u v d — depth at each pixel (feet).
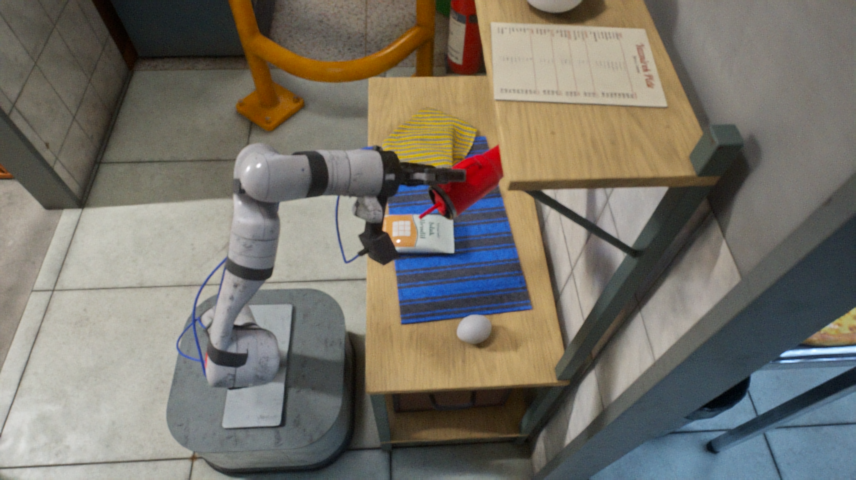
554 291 4.465
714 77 2.131
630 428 3.408
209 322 3.749
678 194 2.105
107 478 5.307
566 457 4.181
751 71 1.908
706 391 2.804
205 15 8.006
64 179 6.762
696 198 2.091
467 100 5.434
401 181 2.780
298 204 7.184
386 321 4.097
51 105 6.553
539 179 1.942
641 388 2.809
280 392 4.806
